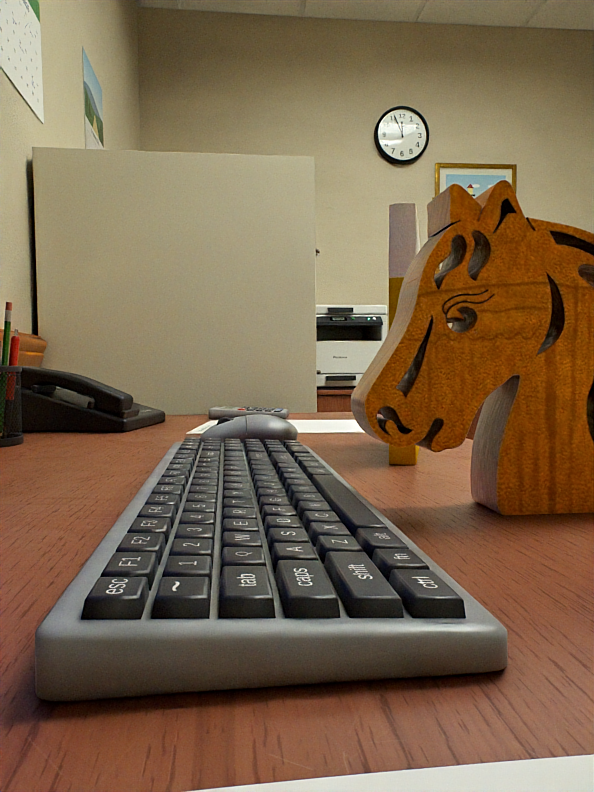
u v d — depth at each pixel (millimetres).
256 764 136
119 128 2501
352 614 177
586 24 3299
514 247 357
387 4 3084
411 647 169
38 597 238
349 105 3235
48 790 129
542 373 362
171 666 162
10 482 489
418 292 351
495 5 3110
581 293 363
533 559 279
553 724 151
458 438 357
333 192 3241
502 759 137
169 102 3132
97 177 1323
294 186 1371
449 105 3295
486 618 181
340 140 3236
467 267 354
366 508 298
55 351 1326
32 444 748
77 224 1322
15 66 1249
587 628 205
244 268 1365
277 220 1369
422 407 353
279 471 415
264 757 138
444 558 281
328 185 3237
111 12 2380
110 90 2319
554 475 365
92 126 1969
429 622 176
